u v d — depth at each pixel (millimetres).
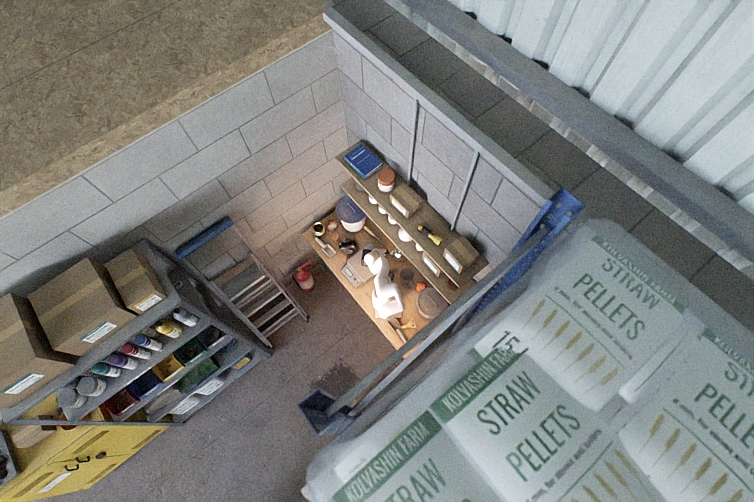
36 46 2027
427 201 2516
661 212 1502
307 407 1129
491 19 1671
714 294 1366
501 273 1475
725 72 1136
